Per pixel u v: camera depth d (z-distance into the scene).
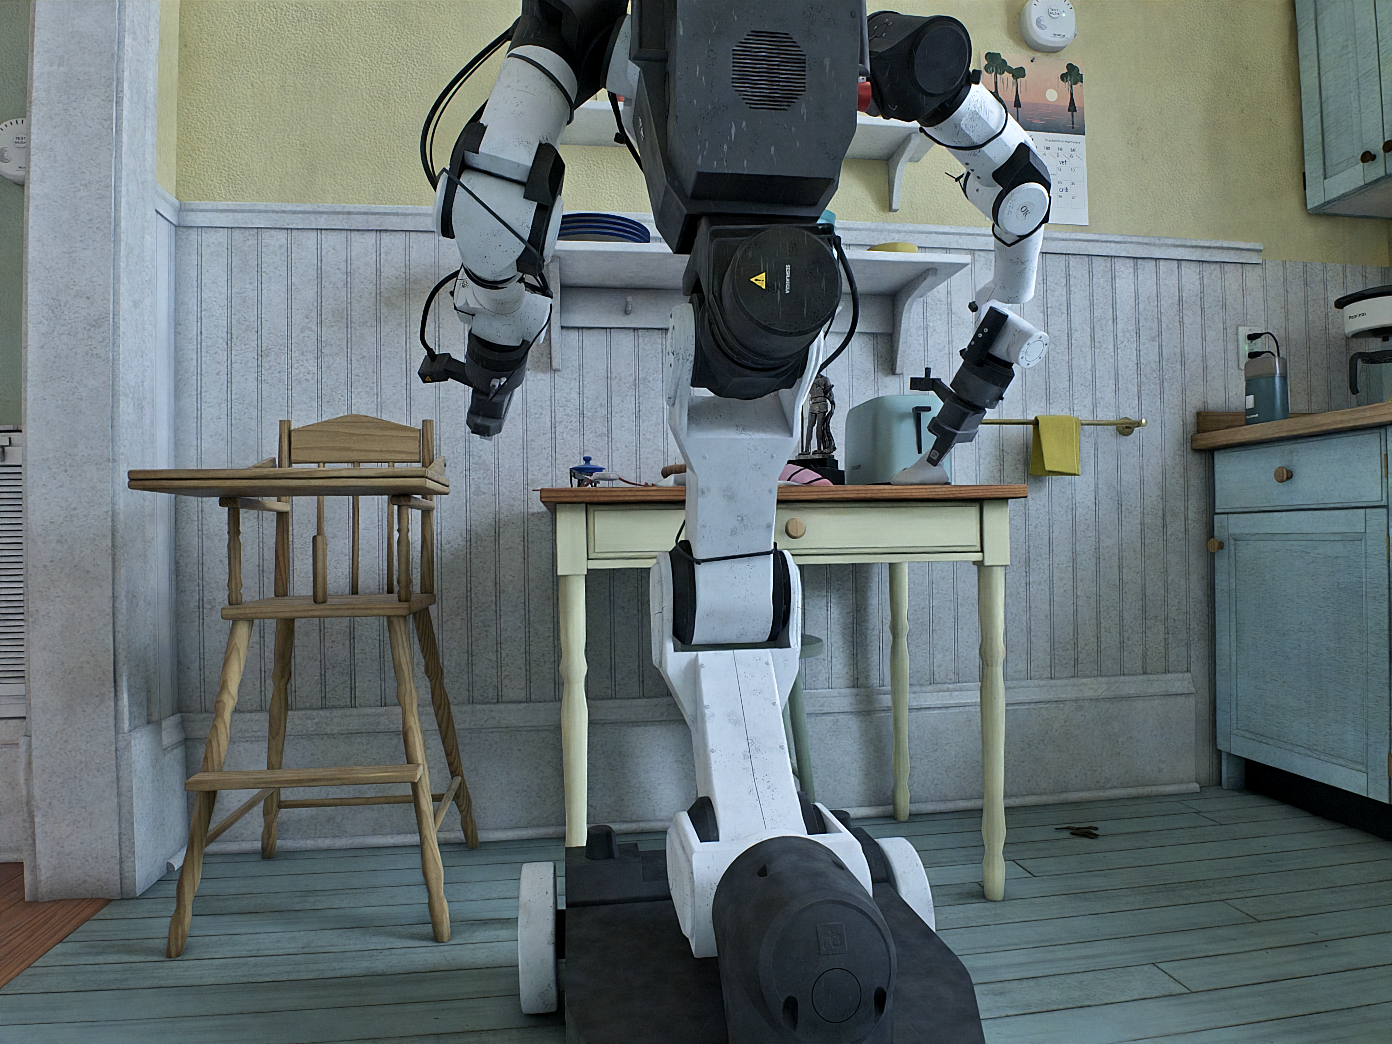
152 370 1.716
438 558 1.939
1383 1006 1.147
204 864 1.769
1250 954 1.313
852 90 0.917
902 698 2.002
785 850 0.845
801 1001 0.710
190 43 1.869
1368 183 2.040
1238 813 1.985
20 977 1.284
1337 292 2.277
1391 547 1.684
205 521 1.868
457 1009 1.212
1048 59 2.155
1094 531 2.166
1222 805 2.048
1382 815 1.782
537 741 1.945
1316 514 1.866
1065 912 1.492
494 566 1.956
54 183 1.580
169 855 1.747
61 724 1.576
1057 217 2.154
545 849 1.856
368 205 1.908
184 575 1.861
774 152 0.917
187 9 1.868
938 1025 0.857
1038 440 2.091
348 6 1.918
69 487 1.582
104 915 1.516
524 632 1.964
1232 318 2.229
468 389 1.951
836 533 1.504
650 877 1.204
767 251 0.840
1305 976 1.240
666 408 2.014
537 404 1.973
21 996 1.229
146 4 1.685
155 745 1.693
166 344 1.824
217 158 1.876
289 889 1.642
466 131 0.915
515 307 1.120
